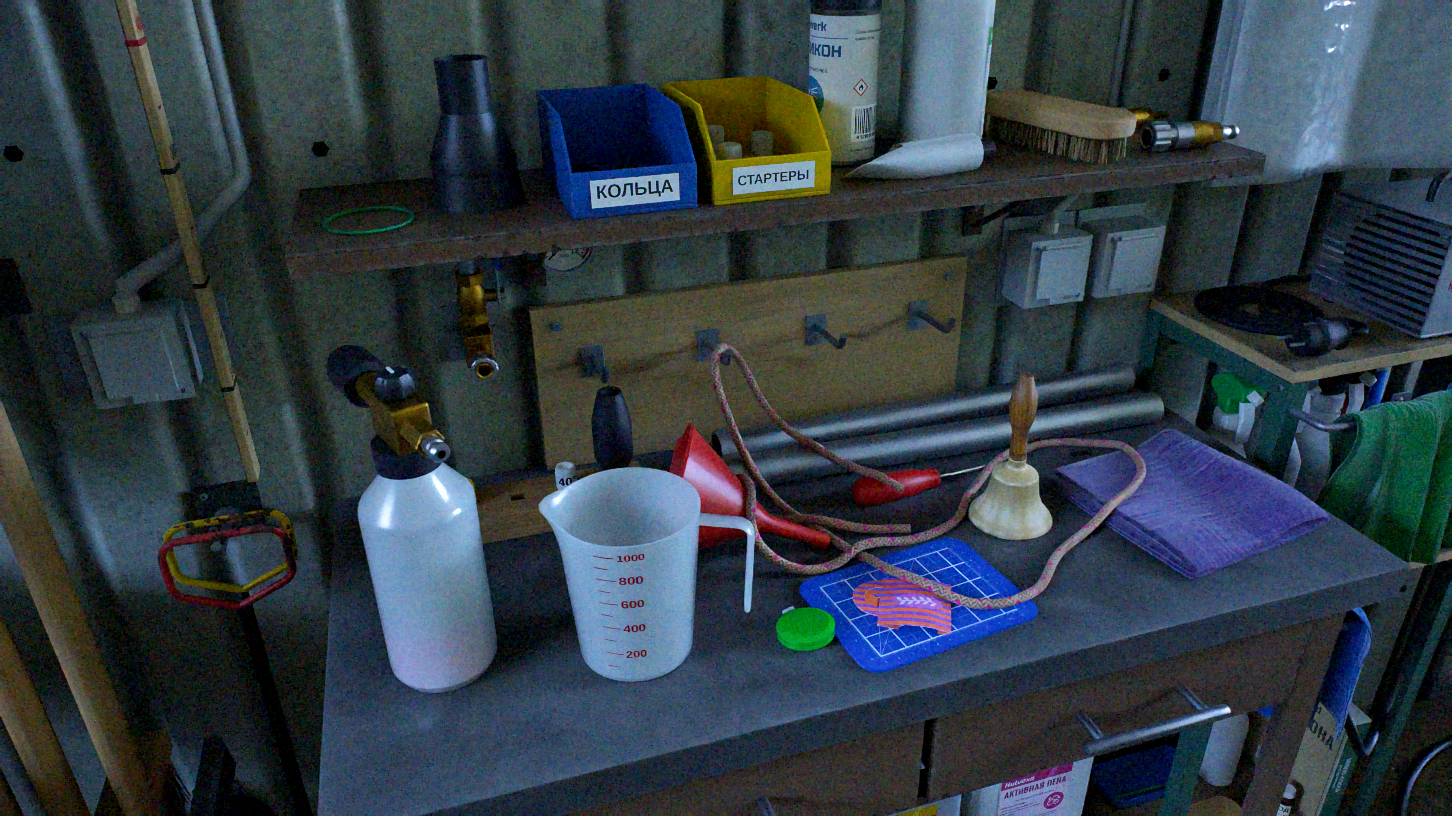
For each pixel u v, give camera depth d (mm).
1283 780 1089
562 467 1005
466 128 809
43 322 891
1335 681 1092
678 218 822
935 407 1156
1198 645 886
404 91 903
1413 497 1096
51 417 937
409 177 937
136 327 868
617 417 976
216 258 916
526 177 932
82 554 1009
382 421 715
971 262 1172
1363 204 1168
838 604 885
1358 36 1084
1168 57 1133
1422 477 1085
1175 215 1250
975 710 863
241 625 1099
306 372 997
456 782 717
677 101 906
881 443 1077
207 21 837
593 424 984
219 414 979
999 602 872
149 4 816
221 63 854
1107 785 1628
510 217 818
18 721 782
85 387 930
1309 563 936
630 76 968
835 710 777
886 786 871
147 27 822
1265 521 968
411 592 744
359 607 894
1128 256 1169
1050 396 1202
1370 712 1918
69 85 832
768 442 1095
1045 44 1087
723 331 1089
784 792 833
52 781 816
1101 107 973
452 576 751
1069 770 1366
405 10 875
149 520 1004
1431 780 1773
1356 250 1186
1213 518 983
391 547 726
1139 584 911
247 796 1172
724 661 826
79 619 769
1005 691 832
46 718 803
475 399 1055
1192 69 1150
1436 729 1879
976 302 1199
